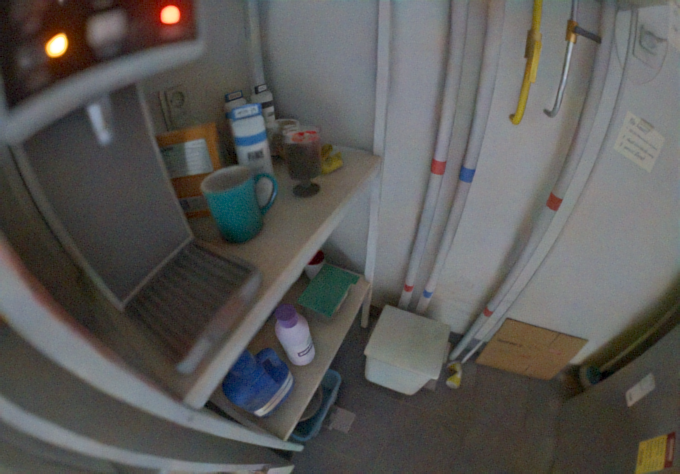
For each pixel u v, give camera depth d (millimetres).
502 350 912
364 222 862
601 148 317
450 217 614
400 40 461
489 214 640
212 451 319
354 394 938
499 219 634
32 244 214
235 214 331
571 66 317
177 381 207
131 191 228
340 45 520
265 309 311
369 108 606
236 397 433
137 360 216
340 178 515
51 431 57
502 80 421
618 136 334
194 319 243
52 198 135
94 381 100
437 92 508
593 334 675
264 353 505
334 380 843
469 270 790
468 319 940
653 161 297
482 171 579
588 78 309
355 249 966
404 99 554
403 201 744
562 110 388
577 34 221
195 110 497
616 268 503
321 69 582
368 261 862
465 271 801
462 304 903
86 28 53
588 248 531
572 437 542
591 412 520
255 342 741
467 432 773
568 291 643
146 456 145
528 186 539
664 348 304
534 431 708
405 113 576
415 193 709
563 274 621
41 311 67
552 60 334
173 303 278
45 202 128
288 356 667
